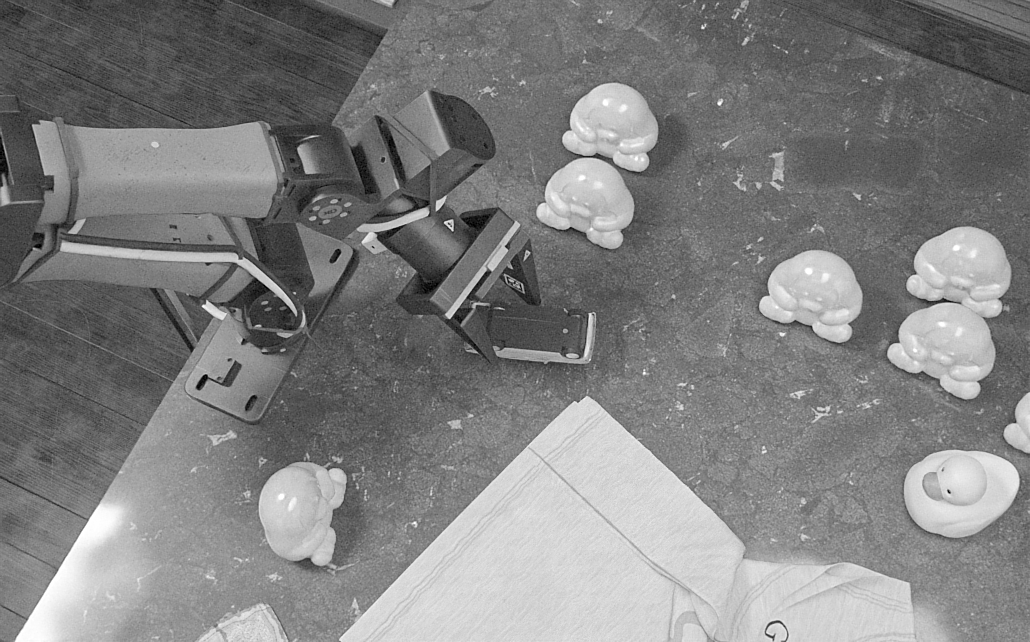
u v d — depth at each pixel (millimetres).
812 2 2317
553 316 1246
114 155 982
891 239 1314
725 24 1411
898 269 1302
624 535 1205
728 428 1246
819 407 1252
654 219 1328
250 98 2269
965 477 1147
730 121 1368
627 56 1399
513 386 1266
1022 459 1229
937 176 1339
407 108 1104
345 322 1294
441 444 1247
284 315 1204
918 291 1274
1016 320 1280
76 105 2271
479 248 1162
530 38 1410
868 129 1361
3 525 2003
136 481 1240
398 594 1193
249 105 2264
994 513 1174
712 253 1313
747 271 1305
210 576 1205
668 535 1204
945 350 1213
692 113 1372
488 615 1185
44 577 1973
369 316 1296
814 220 1324
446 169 1100
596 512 1214
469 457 1241
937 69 1385
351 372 1275
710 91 1381
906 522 1210
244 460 1245
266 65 2293
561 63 1398
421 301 1156
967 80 1379
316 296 1294
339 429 1254
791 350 1274
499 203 1338
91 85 2285
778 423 1247
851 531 1208
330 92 2270
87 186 964
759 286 1299
